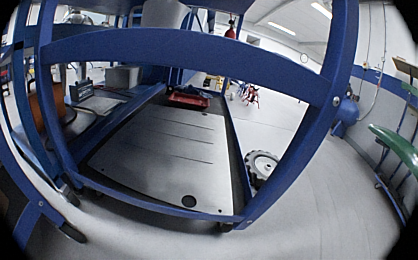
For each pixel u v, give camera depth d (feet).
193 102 2.482
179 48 0.326
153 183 0.940
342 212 1.265
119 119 1.531
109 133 1.310
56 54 0.291
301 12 10.411
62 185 0.738
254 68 0.343
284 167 0.547
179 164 1.186
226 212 0.845
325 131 0.412
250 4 1.776
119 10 2.151
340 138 4.932
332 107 0.364
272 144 2.985
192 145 1.471
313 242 0.928
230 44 0.316
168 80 3.276
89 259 0.465
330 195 1.665
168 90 2.900
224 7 2.245
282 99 9.198
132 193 0.817
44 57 0.282
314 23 11.266
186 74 4.594
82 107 1.648
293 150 0.513
